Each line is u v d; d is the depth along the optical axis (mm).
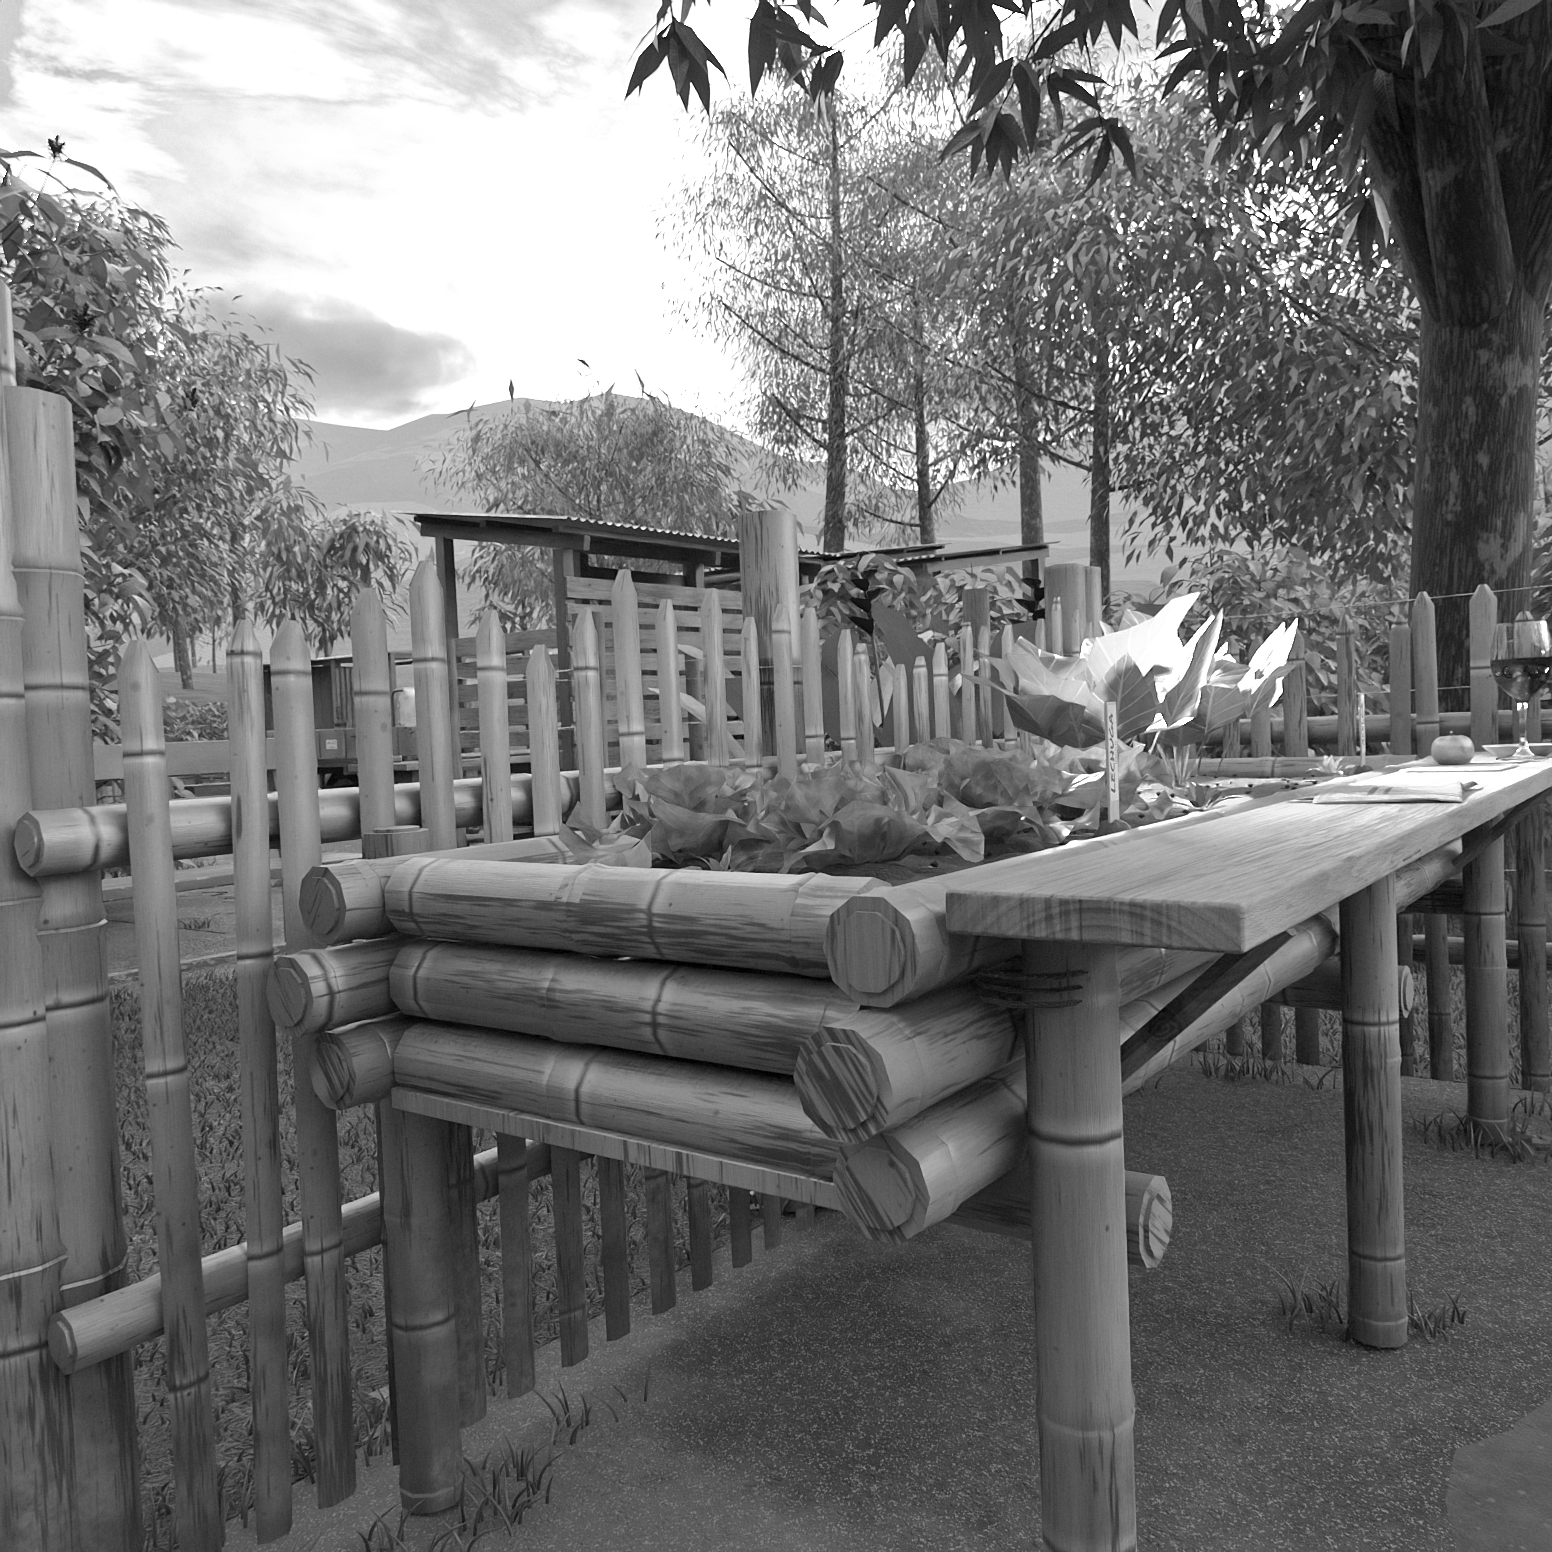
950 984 958
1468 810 1342
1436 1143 2364
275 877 4044
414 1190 1379
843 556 12669
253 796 1304
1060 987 900
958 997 928
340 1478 1375
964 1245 2052
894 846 1217
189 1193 1246
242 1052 1299
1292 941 1564
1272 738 2889
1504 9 3394
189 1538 1246
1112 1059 916
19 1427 1201
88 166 5607
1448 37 3652
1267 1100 2729
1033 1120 934
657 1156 1042
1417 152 3977
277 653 1331
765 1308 1861
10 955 1194
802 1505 1390
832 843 1142
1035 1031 924
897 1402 1590
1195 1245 2014
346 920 1218
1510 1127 2460
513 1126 1145
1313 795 1491
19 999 1198
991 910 838
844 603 6891
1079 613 3129
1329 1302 1732
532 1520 1384
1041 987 914
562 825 1287
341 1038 1233
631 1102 1061
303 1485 1469
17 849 1184
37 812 1180
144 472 6511
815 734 2091
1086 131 4495
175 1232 1235
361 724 1412
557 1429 1525
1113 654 1990
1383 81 3838
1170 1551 1289
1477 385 4038
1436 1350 1660
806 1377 1661
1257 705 2317
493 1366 1723
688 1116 1025
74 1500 1240
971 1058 899
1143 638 1991
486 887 1161
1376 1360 1642
